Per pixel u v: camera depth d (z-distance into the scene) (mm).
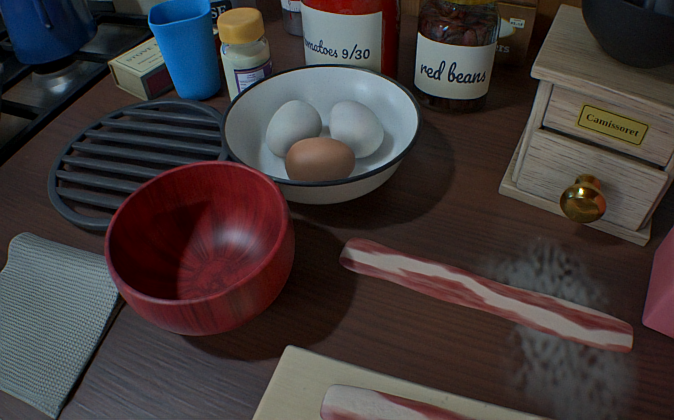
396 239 361
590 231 360
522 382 279
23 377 279
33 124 489
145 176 399
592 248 348
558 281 329
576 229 362
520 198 382
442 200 388
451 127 455
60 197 383
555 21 348
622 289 321
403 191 396
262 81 416
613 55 302
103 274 327
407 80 514
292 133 387
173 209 335
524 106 478
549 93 314
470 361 291
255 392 281
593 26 291
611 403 264
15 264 344
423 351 297
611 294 319
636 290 320
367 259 345
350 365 276
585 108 306
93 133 441
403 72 526
